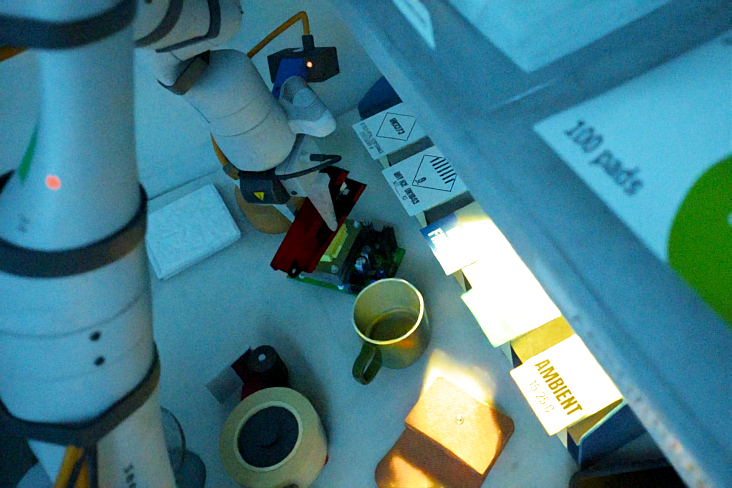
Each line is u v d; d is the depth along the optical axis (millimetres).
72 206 352
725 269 289
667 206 310
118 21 334
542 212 339
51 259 358
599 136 340
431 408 823
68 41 309
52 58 312
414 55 423
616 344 292
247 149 716
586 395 757
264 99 703
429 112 394
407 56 423
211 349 933
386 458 806
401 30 439
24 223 354
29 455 876
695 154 313
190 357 930
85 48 319
